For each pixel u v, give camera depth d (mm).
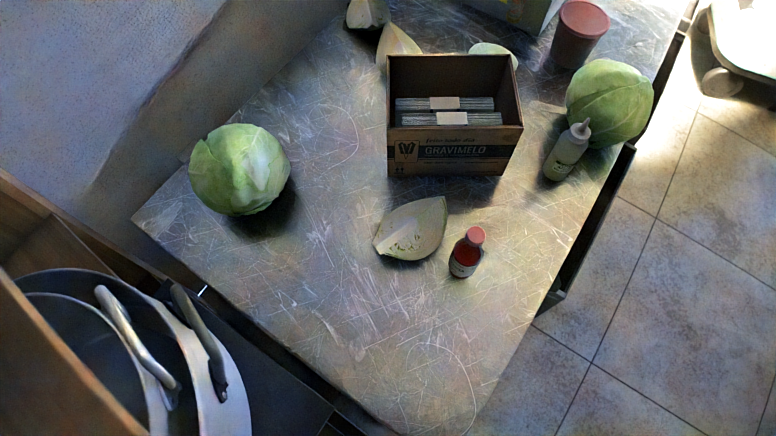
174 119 1031
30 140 738
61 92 746
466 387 769
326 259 881
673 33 1161
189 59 973
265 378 619
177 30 901
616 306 1512
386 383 774
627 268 1574
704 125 1860
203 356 511
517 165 972
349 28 1173
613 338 1463
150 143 1004
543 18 1067
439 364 787
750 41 1614
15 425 255
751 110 1899
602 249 1610
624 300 1521
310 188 955
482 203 931
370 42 1148
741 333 1449
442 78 941
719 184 1724
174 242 902
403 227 820
